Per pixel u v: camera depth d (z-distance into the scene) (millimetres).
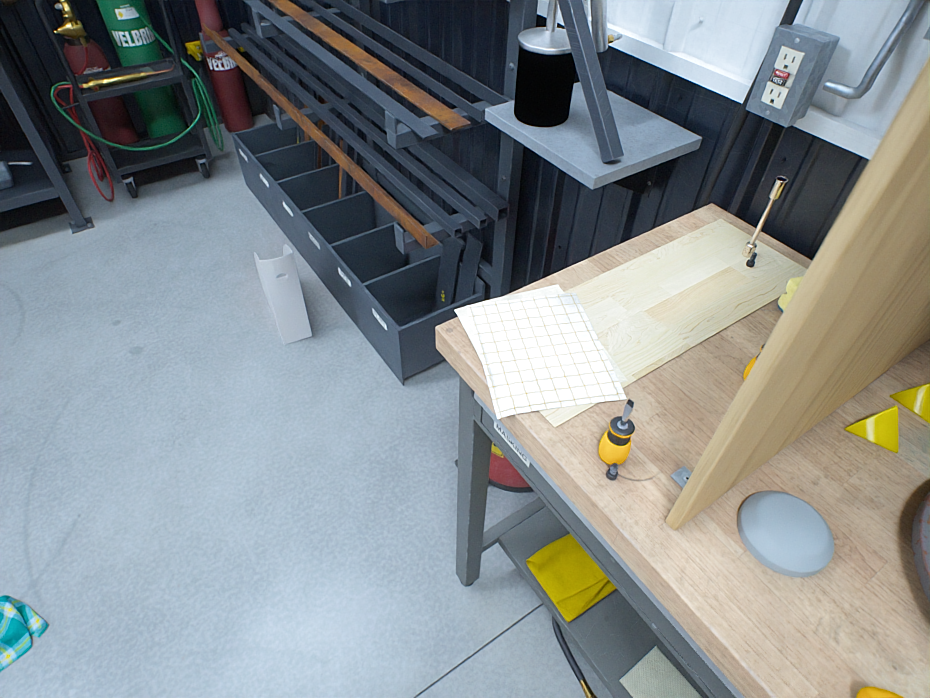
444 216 1466
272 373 1947
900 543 608
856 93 779
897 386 758
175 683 1304
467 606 1431
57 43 2097
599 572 1280
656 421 713
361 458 1721
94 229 2498
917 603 565
